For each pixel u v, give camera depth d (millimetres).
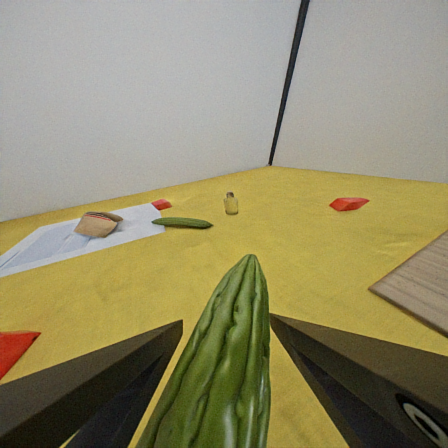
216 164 692
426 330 125
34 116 348
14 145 372
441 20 270
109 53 322
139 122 442
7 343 134
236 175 728
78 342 146
